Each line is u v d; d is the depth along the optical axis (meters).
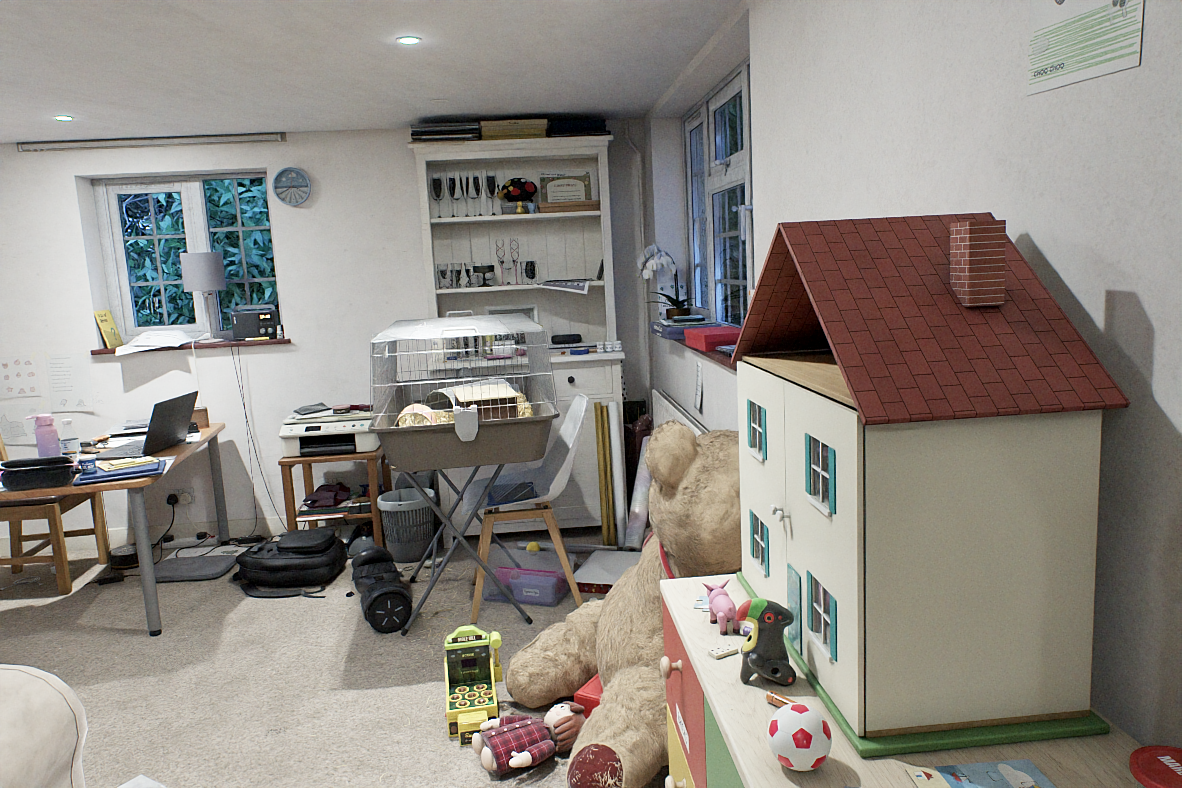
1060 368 0.944
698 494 1.951
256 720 2.661
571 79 3.383
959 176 1.310
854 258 1.079
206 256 4.282
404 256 4.414
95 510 4.184
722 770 1.071
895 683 0.966
